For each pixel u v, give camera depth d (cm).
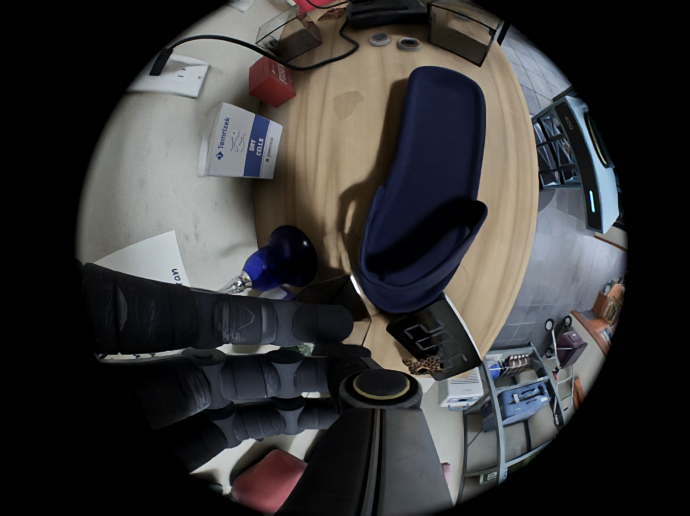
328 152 17.3
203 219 15.5
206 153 10.6
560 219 49.9
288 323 6.5
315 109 15.9
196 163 12.5
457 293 16.9
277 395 5.3
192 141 10.7
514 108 7.5
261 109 18.0
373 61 11.3
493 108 8.9
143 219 7.3
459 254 9.2
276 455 14.7
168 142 7.6
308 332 6.6
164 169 8.5
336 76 13.4
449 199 11.9
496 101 8.3
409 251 14.4
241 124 12.0
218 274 18.5
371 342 23.3
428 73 8.2
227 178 17.9
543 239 61.2
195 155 11.9
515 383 70.7
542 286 67.0
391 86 12.3
